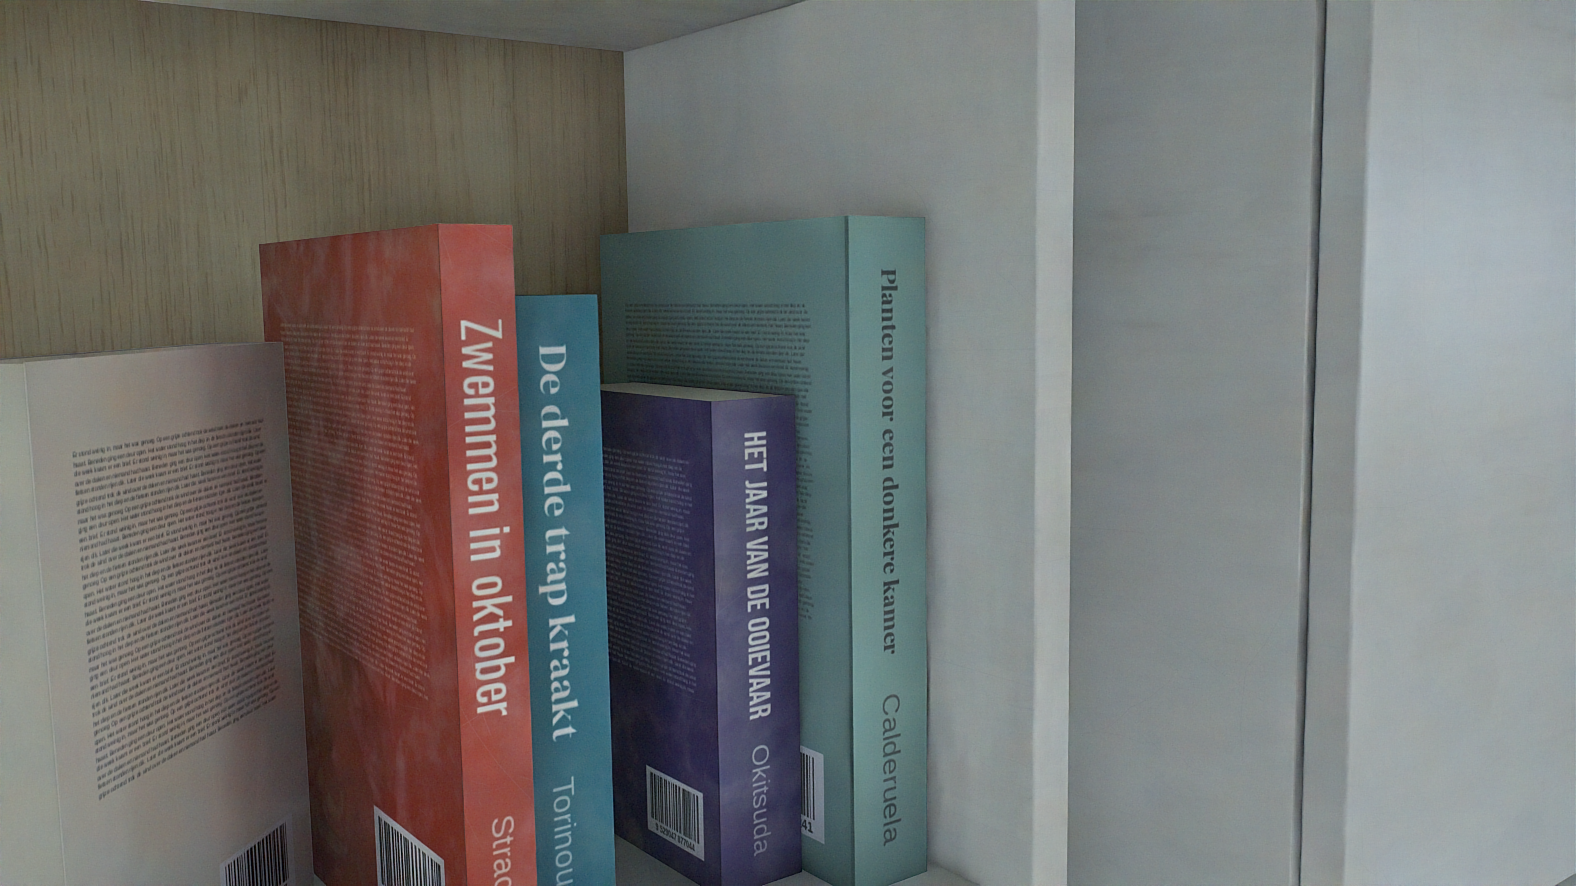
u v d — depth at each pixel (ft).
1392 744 1.665
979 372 1.566
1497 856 1.861
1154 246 1.756
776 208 1.844
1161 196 1.741
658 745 1.690
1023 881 1.577
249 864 1.452
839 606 1.579
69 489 1.170
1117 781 1.878
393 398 1.352
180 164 1.750
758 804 1.623
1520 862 1.905
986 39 1.515
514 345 1.287
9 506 1.135
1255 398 1.657
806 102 1.775
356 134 1.882
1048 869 1.577
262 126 1.806
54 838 1.166
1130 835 1.868
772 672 1.619
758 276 1.652
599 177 2.115
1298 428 1.614
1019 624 1.548
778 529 1.607
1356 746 1.614
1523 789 1.892
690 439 1.575
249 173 1.801
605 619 1.431
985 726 1.606
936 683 1.668
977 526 1.589
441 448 1.268
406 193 1.932
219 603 1.395
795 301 1.598
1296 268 1.599
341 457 1.487
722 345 1.724
